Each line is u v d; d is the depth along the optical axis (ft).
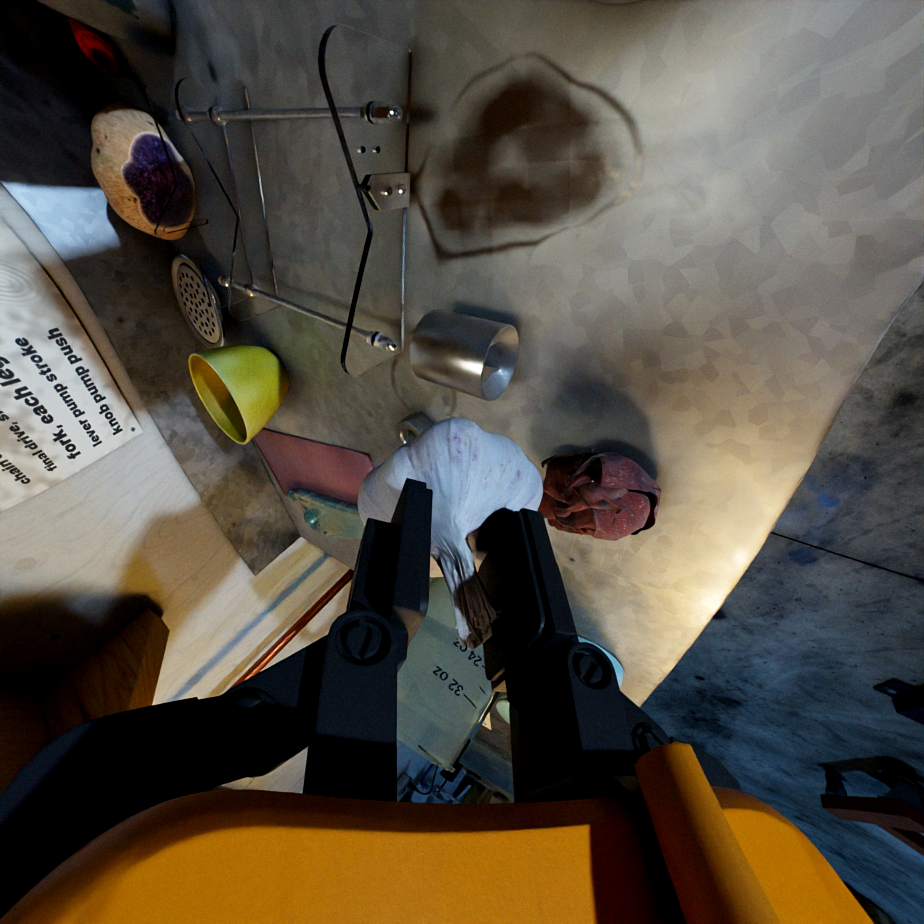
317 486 1.588
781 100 0.313
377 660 0.200
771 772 5.828
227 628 1.936
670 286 0.485
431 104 0.497
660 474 0.668
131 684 1.206
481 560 0.397
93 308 1.050
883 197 0.313
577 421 0.708
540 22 0.373
